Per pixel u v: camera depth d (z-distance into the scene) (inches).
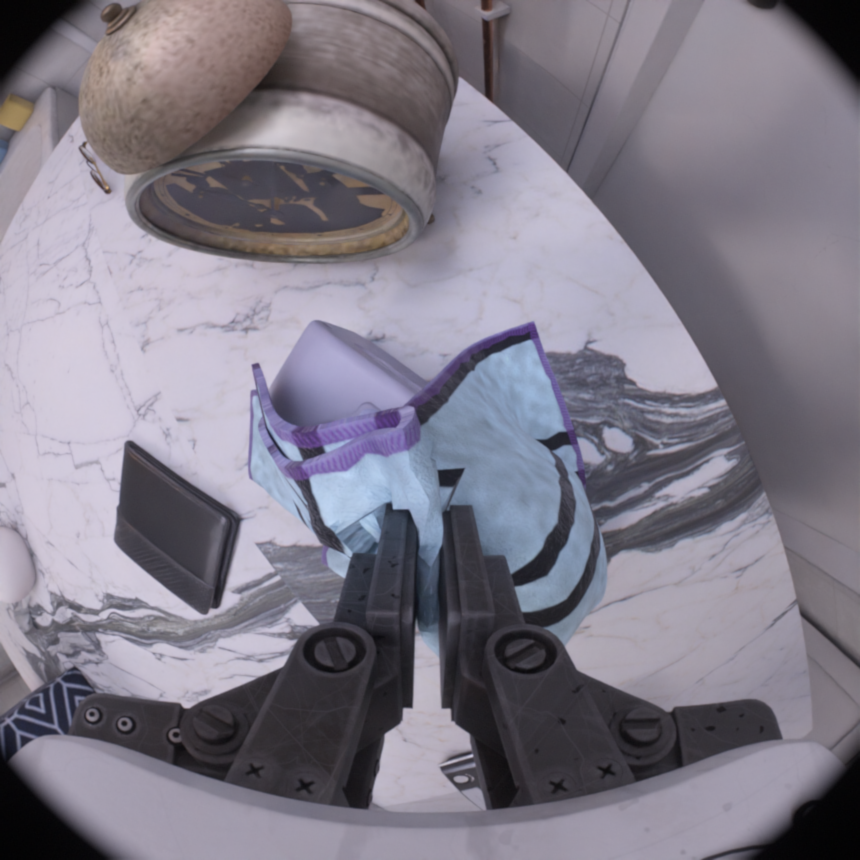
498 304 8.02
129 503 9.21
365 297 8.36
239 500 9.24
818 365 16.53
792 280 15.37
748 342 23.43
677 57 11.39
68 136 9.37
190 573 9.04
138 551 9.29
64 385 10.00
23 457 10.91
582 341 7.86
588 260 7.67
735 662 7.92
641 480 7.95
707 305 26.23
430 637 3.71
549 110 21.48
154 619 10.31
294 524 9.08
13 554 10.28
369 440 3.17
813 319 15.18
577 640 8.47
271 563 9.29
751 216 15.62
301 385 5.50
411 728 9.35
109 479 9.95
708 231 20.42
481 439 5.17
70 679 11.09
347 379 5.39
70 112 15.32
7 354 10.68
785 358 19.81
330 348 5.39
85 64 14.11
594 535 5.30
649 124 17.86
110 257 9.27
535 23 14.29
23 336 10.35
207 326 8.93
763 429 27.14
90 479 10.13
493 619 2.20
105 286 9.37
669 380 7.67
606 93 15.73
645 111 17.17
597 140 20.28
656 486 7.91
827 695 14.63
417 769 9.56
